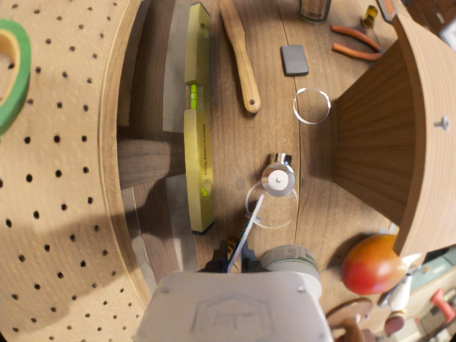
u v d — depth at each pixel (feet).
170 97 0.805
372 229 0.630
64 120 0.233
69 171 0.255
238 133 0.845
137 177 0.603
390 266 0.360
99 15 0.223
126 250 0.385
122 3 0.276
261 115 0.795
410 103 0.166
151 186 0.684
